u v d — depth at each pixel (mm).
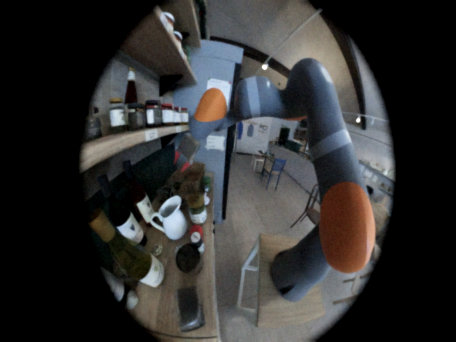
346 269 57
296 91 184
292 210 1752
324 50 547
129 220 153
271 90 210
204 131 321
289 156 3444
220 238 1098
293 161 3214
